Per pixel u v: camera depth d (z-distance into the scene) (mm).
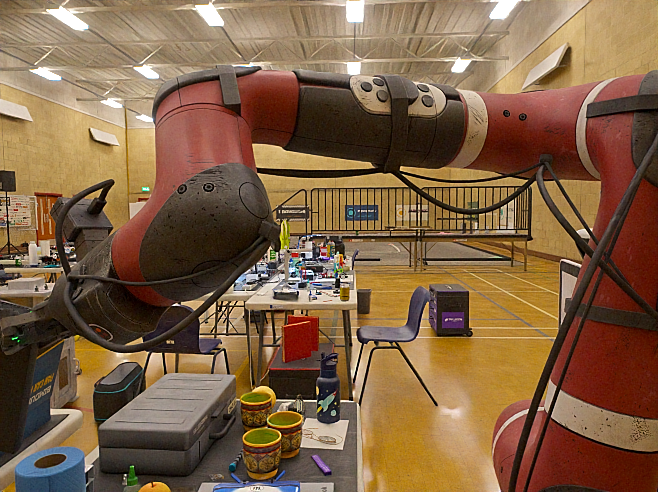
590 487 451
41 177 19689
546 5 13384
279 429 1212
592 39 10853
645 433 437
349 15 12336
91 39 17460
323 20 15973
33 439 1339
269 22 16107
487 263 12476
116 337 416
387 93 494
